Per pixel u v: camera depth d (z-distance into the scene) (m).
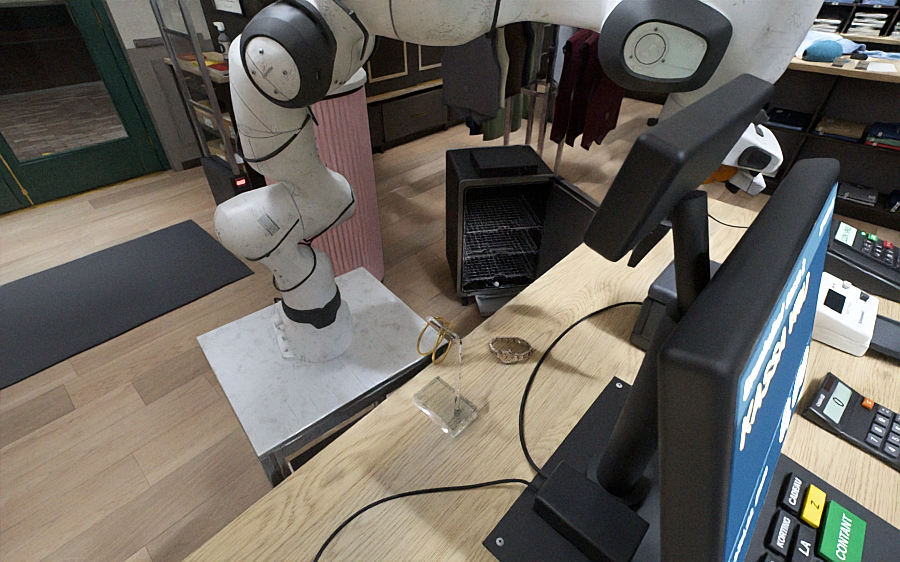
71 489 1.496
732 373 0.195
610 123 2.399
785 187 0.352
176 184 3.409
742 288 0.240
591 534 0.473
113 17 2.906
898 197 2.928
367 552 0.493
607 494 0.508
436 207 3.142
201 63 2.225
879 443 0.590
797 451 0.597
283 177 0.672
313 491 0.548
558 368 0.712
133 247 2.682
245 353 0.961
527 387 0.673
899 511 0.534
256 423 0.820
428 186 3.417
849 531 0.472
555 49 2.326
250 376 0.910
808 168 0.378
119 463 1.573
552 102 4.520
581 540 0.479
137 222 2.937
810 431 0.622
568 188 1.780
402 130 3.986
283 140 0.626
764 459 0.329
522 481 0.541
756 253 0.270
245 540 0.502
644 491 0.532
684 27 0.376
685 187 0.299
